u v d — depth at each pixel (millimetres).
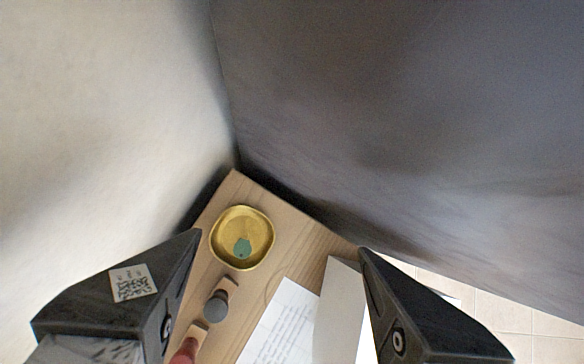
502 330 1279
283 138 180
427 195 131
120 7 88
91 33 84
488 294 1291
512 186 87
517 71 53
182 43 130
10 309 128
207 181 372
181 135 195
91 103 100
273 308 338
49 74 79
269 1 73
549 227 96
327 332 293
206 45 153
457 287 1275
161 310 83
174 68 137
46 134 90
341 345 253
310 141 155
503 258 150
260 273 342
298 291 345
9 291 120
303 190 323
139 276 85
